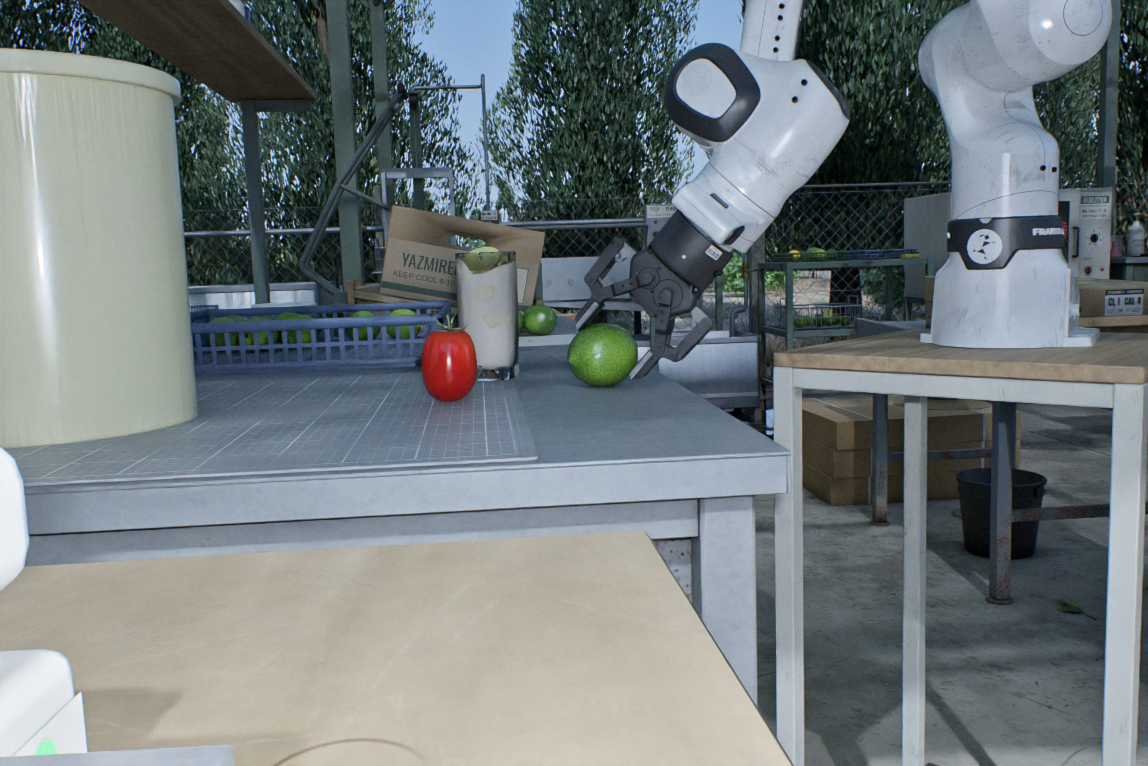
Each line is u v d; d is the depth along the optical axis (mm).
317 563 546
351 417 917
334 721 355
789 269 5628
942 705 2147
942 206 5783
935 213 5875
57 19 8747
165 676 400
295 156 8089
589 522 729
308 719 357
